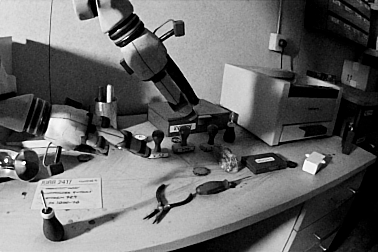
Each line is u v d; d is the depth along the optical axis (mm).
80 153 610
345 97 943
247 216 451
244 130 884
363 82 1257
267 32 1090
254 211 467
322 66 1376
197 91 1038
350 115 934
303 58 1268
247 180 574
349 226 1428
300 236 685
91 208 423
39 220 362
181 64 959
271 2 1037
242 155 696
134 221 411
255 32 1060
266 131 773
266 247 778
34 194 423
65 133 342
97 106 712
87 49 772
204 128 823
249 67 947
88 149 410
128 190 494
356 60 1572
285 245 701
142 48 369
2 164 411
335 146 822
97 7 316
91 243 344
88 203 433
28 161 485
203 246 1212
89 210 417
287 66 1229
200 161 643
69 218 386
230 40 1018
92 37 764
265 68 1001
